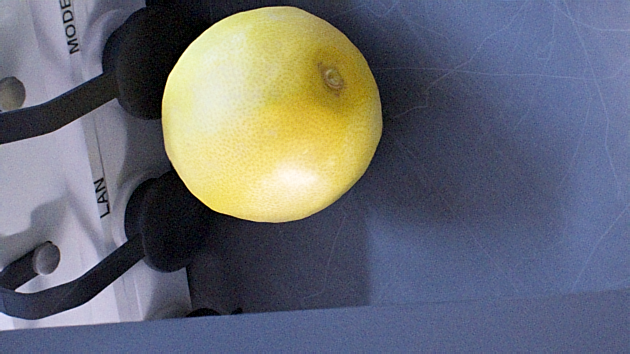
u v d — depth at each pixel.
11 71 0.270
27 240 0.286
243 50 0.236
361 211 0.300
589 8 0.233
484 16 0.249
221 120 0.235
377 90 0.255
